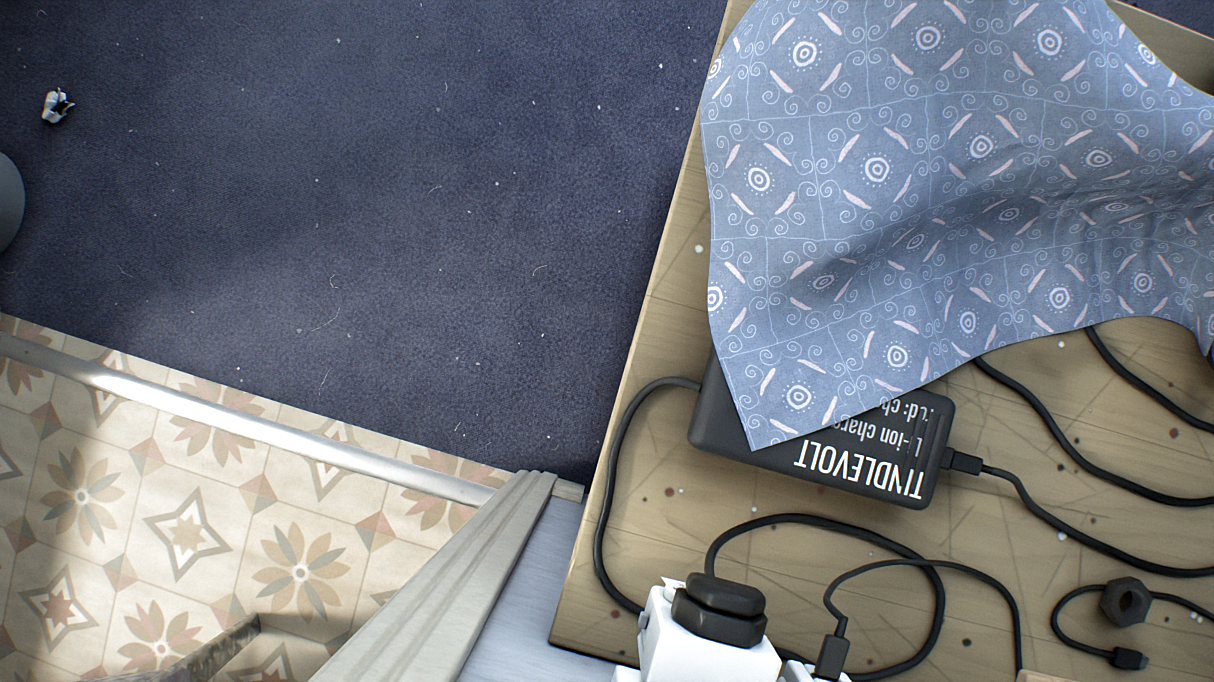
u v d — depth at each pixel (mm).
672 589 546
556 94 1547
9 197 1479
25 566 1516
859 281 619
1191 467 655
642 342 655
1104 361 657
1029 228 643
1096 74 526
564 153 1544
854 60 545
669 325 655
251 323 1532
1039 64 533
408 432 1529
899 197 572
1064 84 534
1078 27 520
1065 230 642
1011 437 655
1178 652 651
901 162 567
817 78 555
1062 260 651
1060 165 572
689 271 657
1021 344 657
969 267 652
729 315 614
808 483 653
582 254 1539
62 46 1544
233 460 1525
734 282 612
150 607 1516
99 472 1522
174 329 1531
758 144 580
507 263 1538
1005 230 643
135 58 1545
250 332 1532
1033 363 657
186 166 1539
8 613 1513
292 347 1531
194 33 1546
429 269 1537
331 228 1538
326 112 1544
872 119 559
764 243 598
